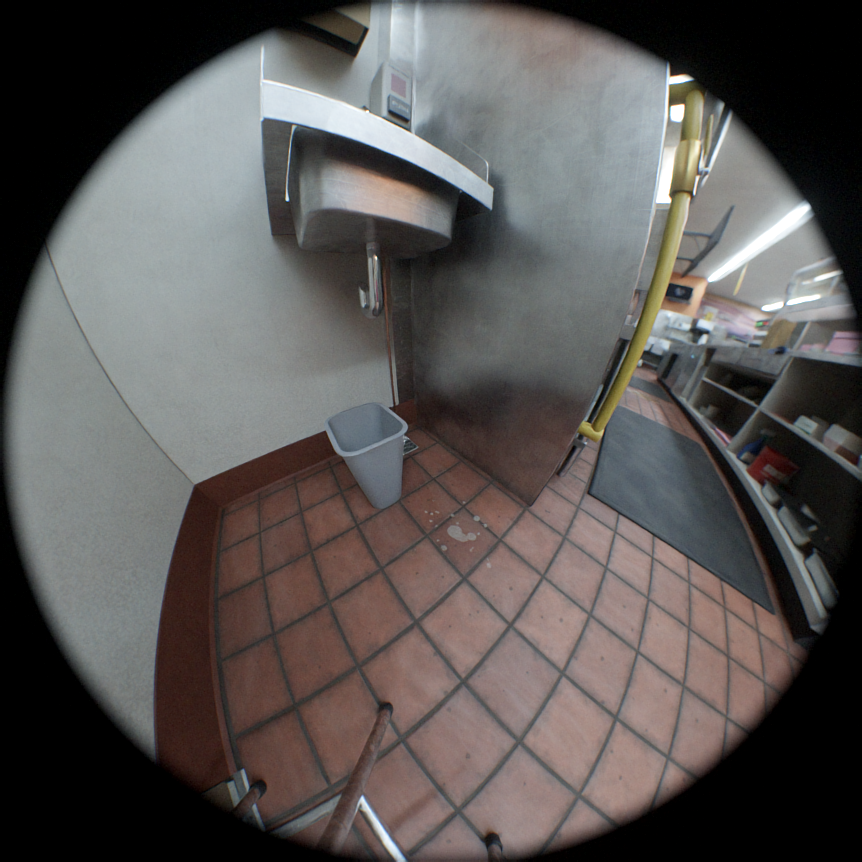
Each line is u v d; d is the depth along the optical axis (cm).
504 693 19.3
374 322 60.0
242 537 41.0
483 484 66.0
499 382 50.7
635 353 28.6
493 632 29.3
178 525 26.4
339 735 12.1
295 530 46.7
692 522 40.9
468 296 46.3
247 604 27.3
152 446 25.5
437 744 12.6
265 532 44.1
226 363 35.4
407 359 77.3
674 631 19.1
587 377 32.1
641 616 25.0
